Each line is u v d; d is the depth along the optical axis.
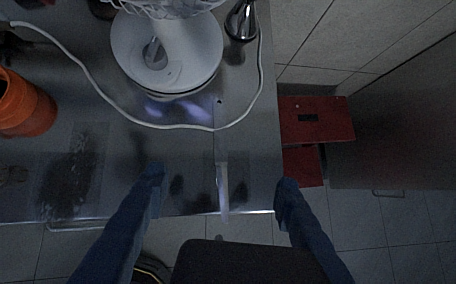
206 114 0.274
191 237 0.992
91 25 0.275
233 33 0.309
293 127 0.692
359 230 1.171
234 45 0.312
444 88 0.565
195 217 1.019
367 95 0.827
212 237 1.011
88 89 0.252
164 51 0.240
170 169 0.247
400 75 0.691
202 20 0.282
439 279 1.189
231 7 0.330
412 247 1.208
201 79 0.271
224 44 0.309
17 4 0.263
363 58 0.659
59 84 0.247
